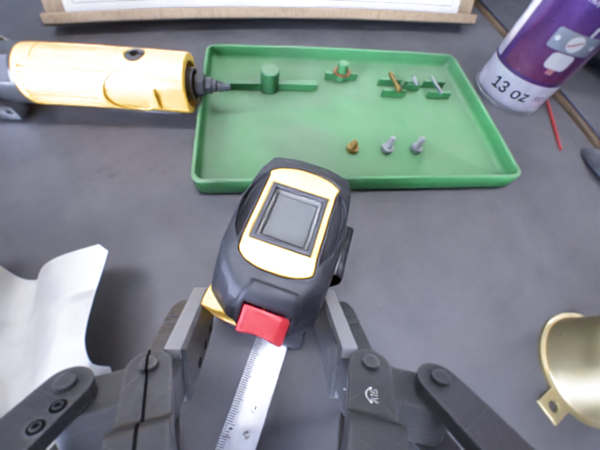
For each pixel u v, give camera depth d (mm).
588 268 178
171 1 246
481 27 317
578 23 176
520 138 231
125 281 148
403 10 276
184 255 158
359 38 278
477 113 226
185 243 161
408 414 70
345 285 159
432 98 237
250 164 187
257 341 129
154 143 193
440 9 290
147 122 201
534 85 218
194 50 246
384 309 154
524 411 136
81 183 173
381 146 205
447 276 167
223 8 249
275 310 86
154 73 164
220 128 199
